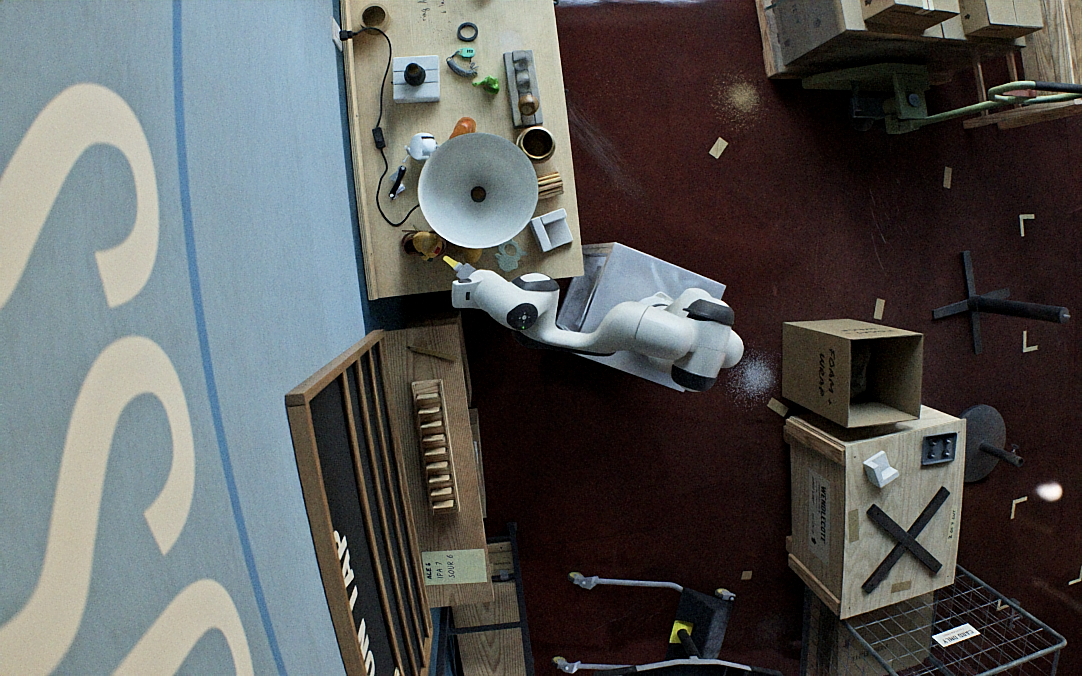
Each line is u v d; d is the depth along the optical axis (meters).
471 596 2.083
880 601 2.485
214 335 0.734
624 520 2.975
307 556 0.970
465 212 1.770
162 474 0.563
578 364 2.857
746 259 2.845
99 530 0.441
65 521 0.397
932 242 2.899
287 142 1.117
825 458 2.559
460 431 2.002
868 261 2.888
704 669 2.320
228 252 0.802
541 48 1.802
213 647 0.593
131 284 0.543
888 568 2.435
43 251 0.407
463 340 2.661
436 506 1.952
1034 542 3.218
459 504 2.021
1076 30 2.200
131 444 0.514
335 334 1.373
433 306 2.780
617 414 2.901
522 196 1.721
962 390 3.023
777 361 2.921
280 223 1.046
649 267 2.084
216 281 0.755
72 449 0.422
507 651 2.477
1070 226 2.952
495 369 2.835
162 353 0.595
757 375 2.923
